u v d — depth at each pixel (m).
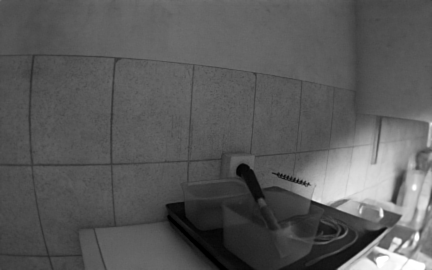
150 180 0.645
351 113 1.068
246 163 0.734
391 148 1.387
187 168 0.694
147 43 0.599
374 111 0.992
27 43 0.447
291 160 0.893
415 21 0.773
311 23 0.877
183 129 0.676
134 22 0.574
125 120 0.596
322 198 1.029
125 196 0.614
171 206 0.634
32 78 0.467
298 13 0.839
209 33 0.679
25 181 0.478
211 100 0.707
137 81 0.600
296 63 0.854
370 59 0.995
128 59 0.581
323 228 0.575
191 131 0.688
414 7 0.763
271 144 0.835
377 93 0.975
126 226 0.596
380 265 0.421
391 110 0.918
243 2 0.720
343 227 0.565
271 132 0.829
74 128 0.535
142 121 0.618
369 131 1.184
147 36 0.596
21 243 0.469
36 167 0.492
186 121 0.677
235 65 0.732
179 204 0.646
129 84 0.591
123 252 0.478
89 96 0.545
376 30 0.950
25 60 0.452
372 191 1.309
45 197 0.507
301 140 0.907
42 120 0.492
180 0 0.624
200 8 0.655
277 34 0.798
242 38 0.733
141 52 0.595
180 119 0.668
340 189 1.099
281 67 0.820
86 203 0.563
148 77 0.612
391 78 0.911
